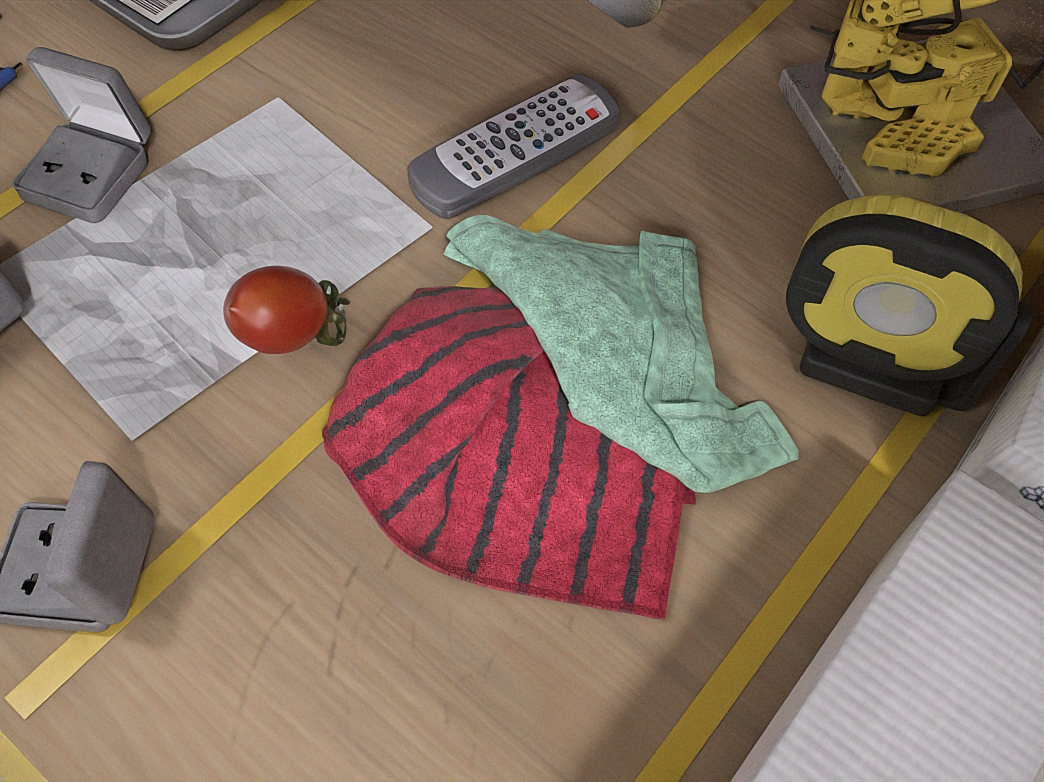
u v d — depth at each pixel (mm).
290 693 585
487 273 708
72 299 716
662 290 717
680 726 582
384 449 638
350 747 571
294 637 602
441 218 766
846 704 467
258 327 642
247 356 697
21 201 760
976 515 517
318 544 631
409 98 828
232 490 647
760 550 639
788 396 696
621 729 581
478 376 632
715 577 629
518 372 646
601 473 646
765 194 788
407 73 843
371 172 787
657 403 634
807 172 801
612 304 675
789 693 594
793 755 455
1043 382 561
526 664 598
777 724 493
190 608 608
